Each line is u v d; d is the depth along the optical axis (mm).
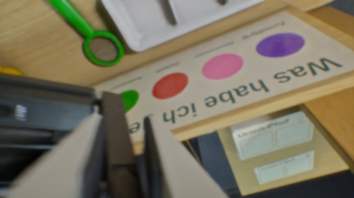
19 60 408
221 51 356
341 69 234
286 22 345
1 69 395
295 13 355
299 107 316
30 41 384
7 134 88
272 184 575
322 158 499
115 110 83
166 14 373
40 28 370
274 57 292
